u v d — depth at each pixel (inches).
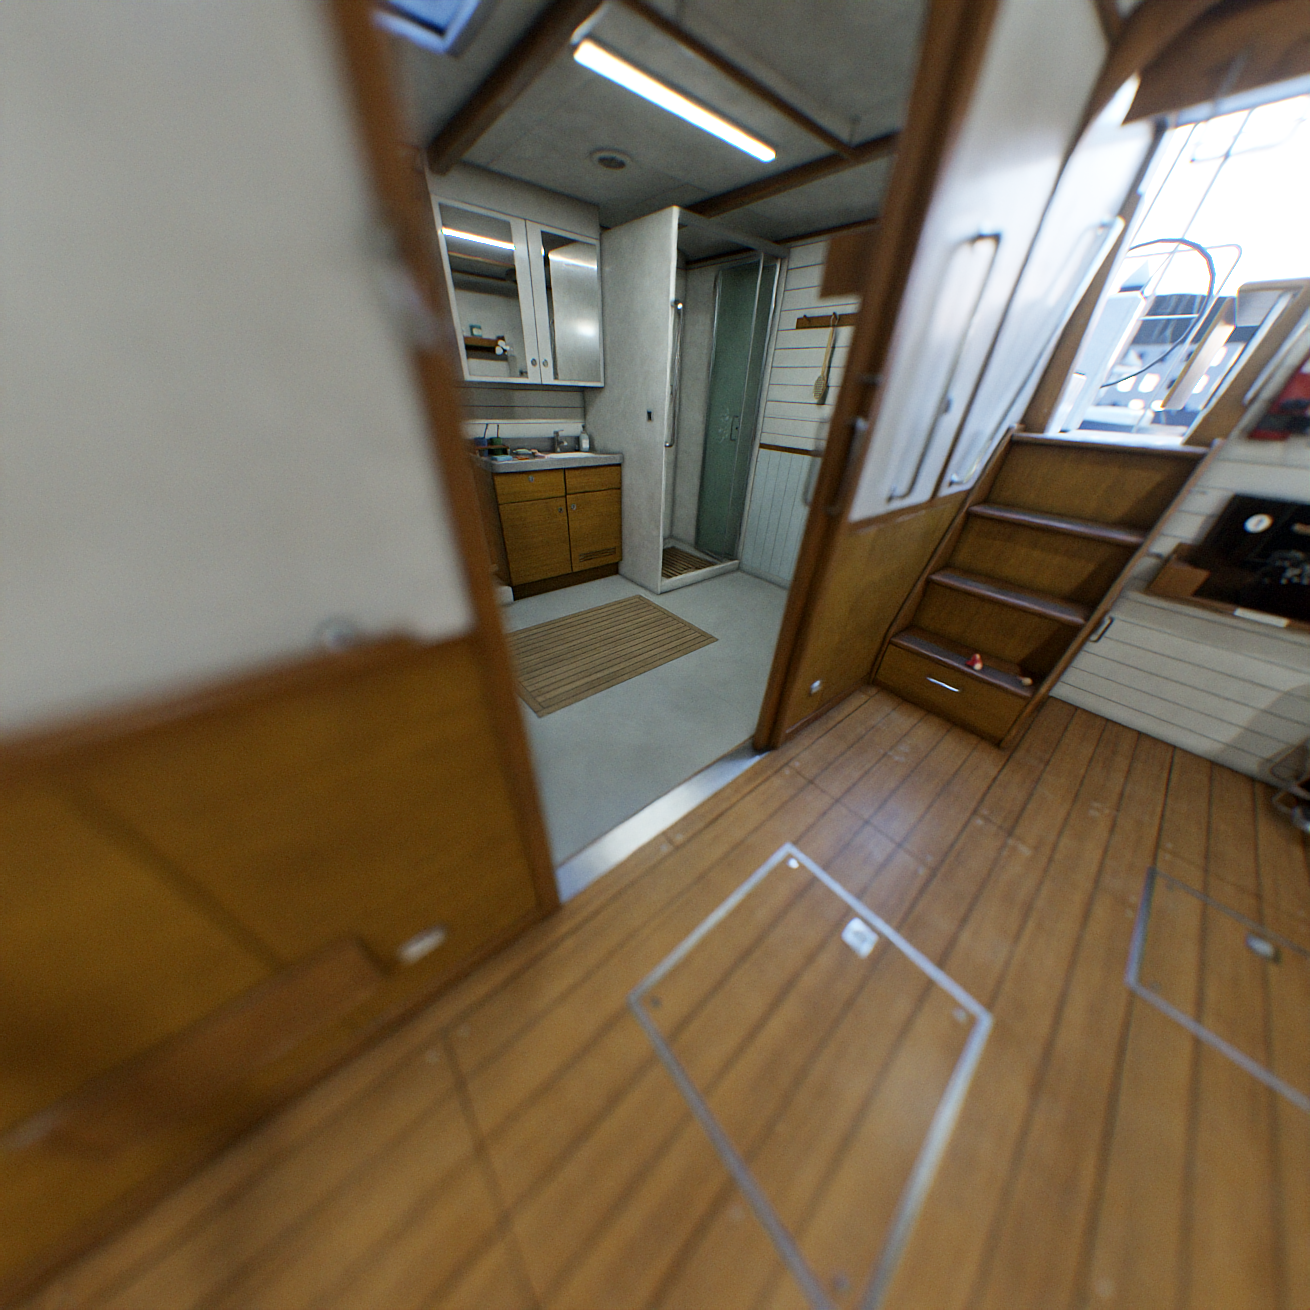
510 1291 27.02
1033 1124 34.27
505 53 47.75
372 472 18.55
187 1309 26.05
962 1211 30.44
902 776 65.36
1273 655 62.71
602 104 55.62
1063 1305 27.42
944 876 51.87
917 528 65.01
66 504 13.78
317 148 13.74
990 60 30.68
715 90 52.00
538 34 43.41
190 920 22.32
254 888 23.75
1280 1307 27.69
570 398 111.62
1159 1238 29.80
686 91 52.42
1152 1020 40.46
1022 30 31.35
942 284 39.66
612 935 44.77
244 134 12.78
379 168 14.52
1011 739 73.65
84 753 16.77
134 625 16.03
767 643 98.06
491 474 92.04
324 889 26.71
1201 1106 35.57
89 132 11.29
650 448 100.17
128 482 14.39
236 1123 30.74
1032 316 56.23
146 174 12.08
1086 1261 28.88
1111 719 79.29
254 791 21.43
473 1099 34.15
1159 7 36.90
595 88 52.68
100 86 11.11
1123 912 49.06
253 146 12.97
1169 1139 33.88
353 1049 35.24
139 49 11.22
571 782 61.52
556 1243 28.60
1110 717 79.31
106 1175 26.08
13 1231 23.91
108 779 17.59
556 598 113.82
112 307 12.69
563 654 90.43
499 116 55.32
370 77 13.54
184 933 22.43
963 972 43.21
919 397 46.70
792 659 59.69
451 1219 29.24
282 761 21.63
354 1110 33.37
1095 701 80.19
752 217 89.17
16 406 12.43
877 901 48.95
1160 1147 33.49
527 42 44.86
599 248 90.70
